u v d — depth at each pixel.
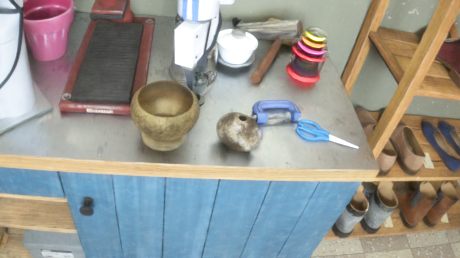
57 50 0.826
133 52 0.852
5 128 0.664
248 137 0.697
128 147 0.700
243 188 0.787
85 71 0.780
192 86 0.758
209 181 0.760
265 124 0.806
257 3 1.069
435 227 1.535
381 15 1.057
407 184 1.620
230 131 0.702
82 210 0.741
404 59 1.007
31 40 0.777
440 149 1.288
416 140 1.233
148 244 0.931
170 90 0.742
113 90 0.752
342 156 0.777
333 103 0.898
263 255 1.029
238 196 0.807
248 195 0.807
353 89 1.341
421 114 1.470
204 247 0.964
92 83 0.755
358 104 1.397
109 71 0.792
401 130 1.249
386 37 1.083
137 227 0.867
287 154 0.755
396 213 1.561
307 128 0.809
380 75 1.302
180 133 0.663
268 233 0.938
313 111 0.864
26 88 0.674
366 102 1.393
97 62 0.806
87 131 0.709
